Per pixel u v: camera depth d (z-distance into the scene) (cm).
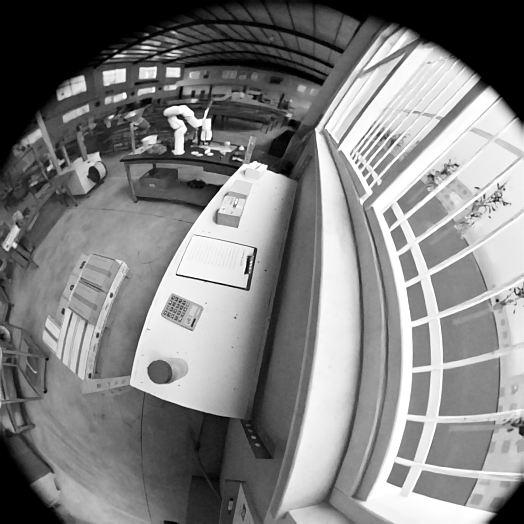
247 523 17.0
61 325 61.5
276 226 83.5
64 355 56.1
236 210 68.7
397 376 22.3
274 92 1018.1
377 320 30.3
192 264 61.6
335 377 27.9
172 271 58.3
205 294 60.1
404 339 24.0
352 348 31.2
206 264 63.6
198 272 61.4
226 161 116.0
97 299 81.6
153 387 42.5
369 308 33.6
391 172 30.7
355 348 31.5
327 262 36.6
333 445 22.9
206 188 179.5
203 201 170.1
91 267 82.9
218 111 253.2
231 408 49.4
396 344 25.1
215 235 69.9
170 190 160.9
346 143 67.2
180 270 59.1
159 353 47.5
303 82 768.7
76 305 68.9
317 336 29.7
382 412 21.8
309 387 26.1
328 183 55.1
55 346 51.1
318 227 43.9
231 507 28.5
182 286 58.0
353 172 54.4
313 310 34.0
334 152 80.5
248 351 58.5
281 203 92.5
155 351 47.1
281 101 1183.9
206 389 49.1
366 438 20.6
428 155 16.7
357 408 26.6
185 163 113.2
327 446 22.5
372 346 29.5
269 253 75.8
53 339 51.2
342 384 27.8
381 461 15.4
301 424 23.5
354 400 27.5
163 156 97.4
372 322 31.6
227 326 59.1
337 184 58.2
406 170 25.0
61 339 58.1
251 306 64.6
